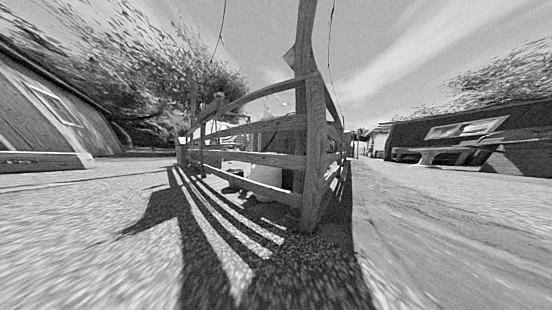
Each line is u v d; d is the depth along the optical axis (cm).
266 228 67.4
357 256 43.8
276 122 69.5
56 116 372.7
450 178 208.4
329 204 98.2
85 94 482.9
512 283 52.1
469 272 51.0
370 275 39.2
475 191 147.9
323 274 36.8
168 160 365.7
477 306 42.6
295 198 66.6
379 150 754.4
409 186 142.4
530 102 447.8
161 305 33.7
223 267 37.9
